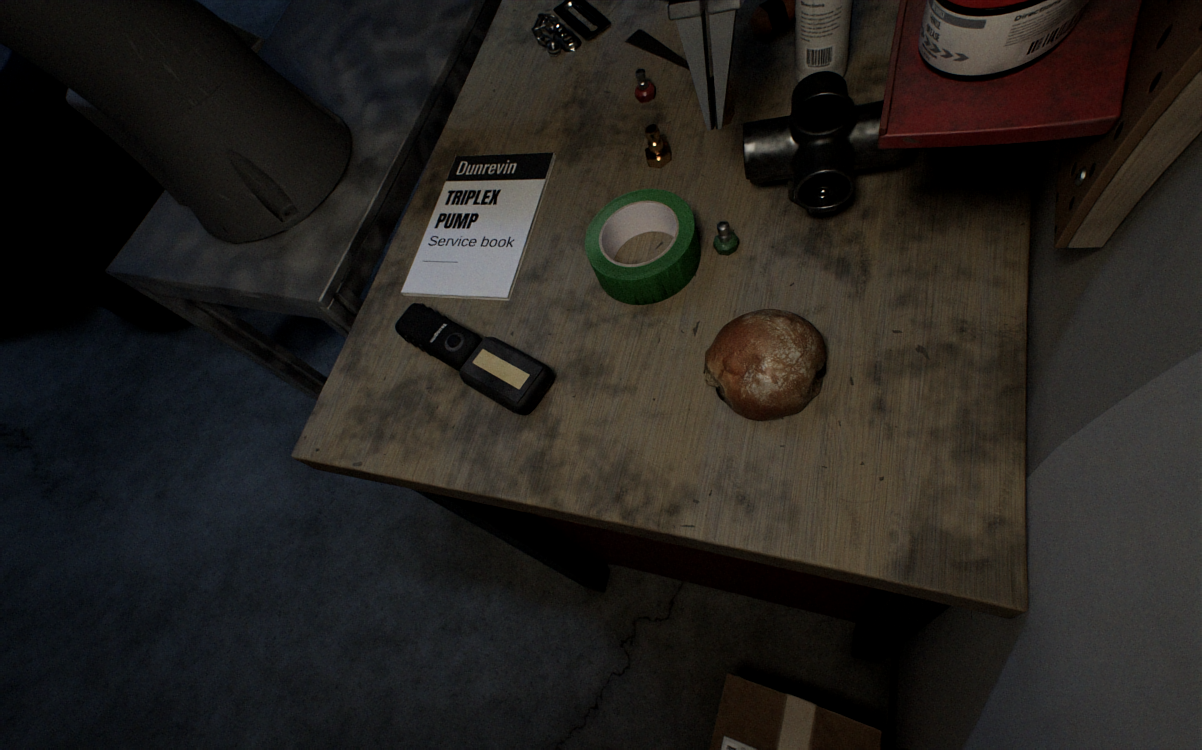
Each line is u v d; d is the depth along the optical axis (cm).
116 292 207.4
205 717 157.8
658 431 58.9
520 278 72.0
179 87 72.3
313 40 105.2
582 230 72.6
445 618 151.6
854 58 72.5
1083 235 40.3
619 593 142.8
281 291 80.6
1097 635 35.9
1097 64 37.4
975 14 36.2
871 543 49.8
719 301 63.3
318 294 78.5
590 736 131.8
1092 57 37.7
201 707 159.2
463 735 138.9
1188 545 29.0
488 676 142.8
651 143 71.4
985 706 55.6
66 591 186.2
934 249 59.4
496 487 61.1
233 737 153.6
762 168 61.3
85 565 188.7
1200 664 28.5
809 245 63.3
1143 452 32.7
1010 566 46.7
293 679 155.6
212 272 86.0
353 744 144.7
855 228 62.7
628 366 62.9
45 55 67.8
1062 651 40.1
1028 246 57.1
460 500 83.9
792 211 65.7
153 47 69.2
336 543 169.1
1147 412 32.8
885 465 52.1
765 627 131.6
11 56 178.3
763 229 65.7
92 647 175.6
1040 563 44.6
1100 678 35.6
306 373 121.0
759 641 130.8
